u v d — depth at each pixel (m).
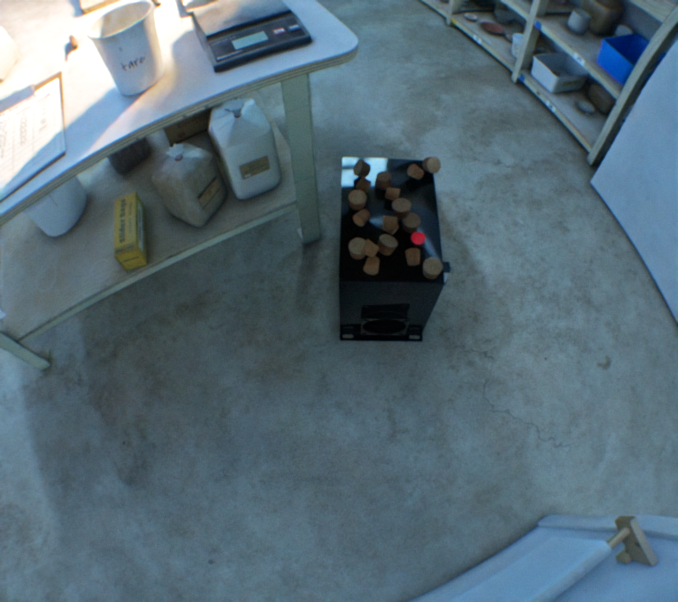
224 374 1.299
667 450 1.163
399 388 1.287
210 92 0.580
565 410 1.250
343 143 1.659
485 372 1.305
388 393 1.281
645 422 1.214
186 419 1.241
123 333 1.345
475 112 1.754
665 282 1.368
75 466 1.152
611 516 0.754
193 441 1.215
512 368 1.309
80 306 1.142
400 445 1.220
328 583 1.050
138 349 1.324
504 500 1.145
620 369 1.298
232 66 0.606
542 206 1.557
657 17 0.979
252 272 1.434
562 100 1.699
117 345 1.328
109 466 1.164
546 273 1.442
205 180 1.095
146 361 1.309
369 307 1.177
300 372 1.305
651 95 1.056
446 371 1.307
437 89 1.810
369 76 1.837
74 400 1.244
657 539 0.547
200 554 1.071
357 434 1.233
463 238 1.491
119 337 1.339
